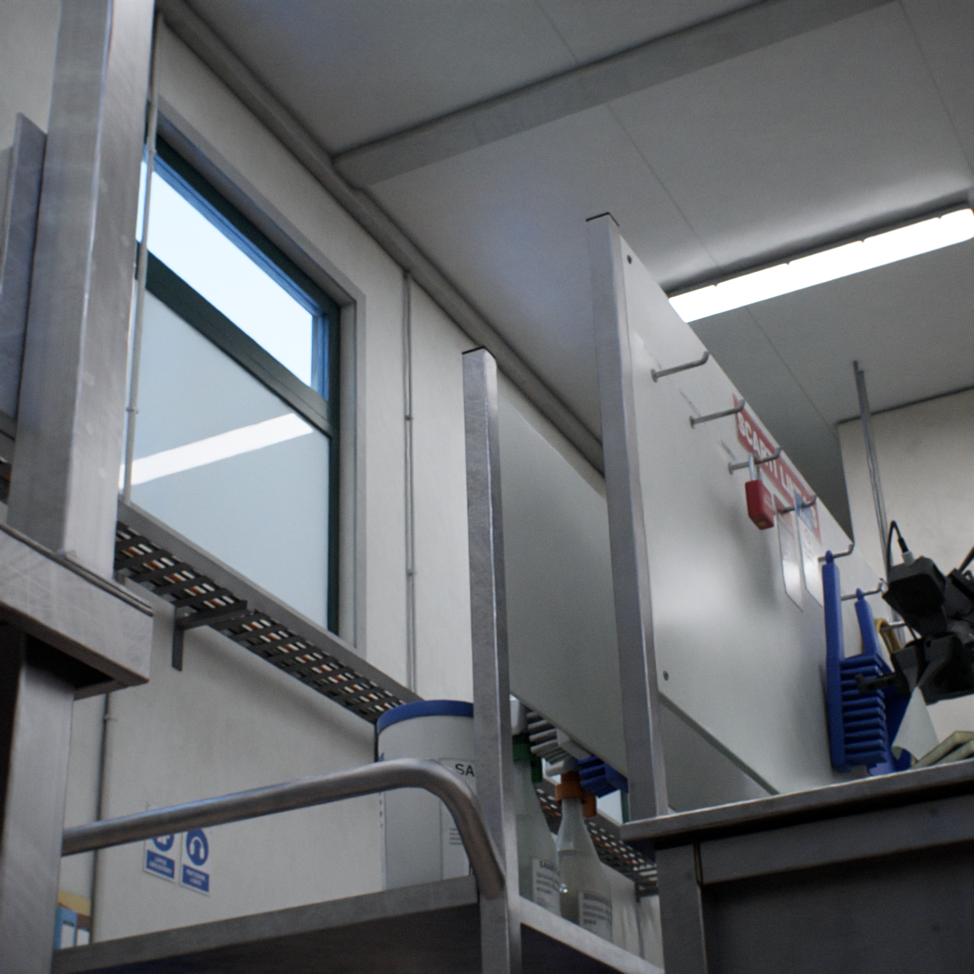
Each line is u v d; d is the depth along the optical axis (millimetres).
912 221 7531
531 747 1714
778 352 8454
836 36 6552
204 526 5813
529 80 6697
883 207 7482
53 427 904
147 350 5760
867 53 6640
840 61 6673
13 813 801
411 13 6359
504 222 7469
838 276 7916
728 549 1775
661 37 6520
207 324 6107
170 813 1496
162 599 5350
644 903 8332
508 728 1499
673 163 7167
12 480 902
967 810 1301
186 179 6219
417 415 7352
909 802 1331
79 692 883
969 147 7153
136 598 886
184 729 5289
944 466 8692
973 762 1293
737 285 7791
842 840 1333
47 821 820
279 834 5621
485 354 1660
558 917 1562
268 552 6144
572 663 1722
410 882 1505
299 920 1495
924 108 6930
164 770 5148
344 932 1492
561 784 1827
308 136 6894
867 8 6358
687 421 1753
